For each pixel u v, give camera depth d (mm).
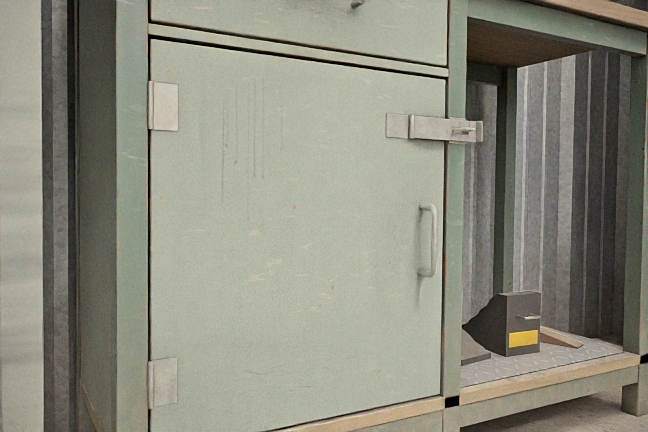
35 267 523
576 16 1131
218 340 790
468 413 1023
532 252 1815
